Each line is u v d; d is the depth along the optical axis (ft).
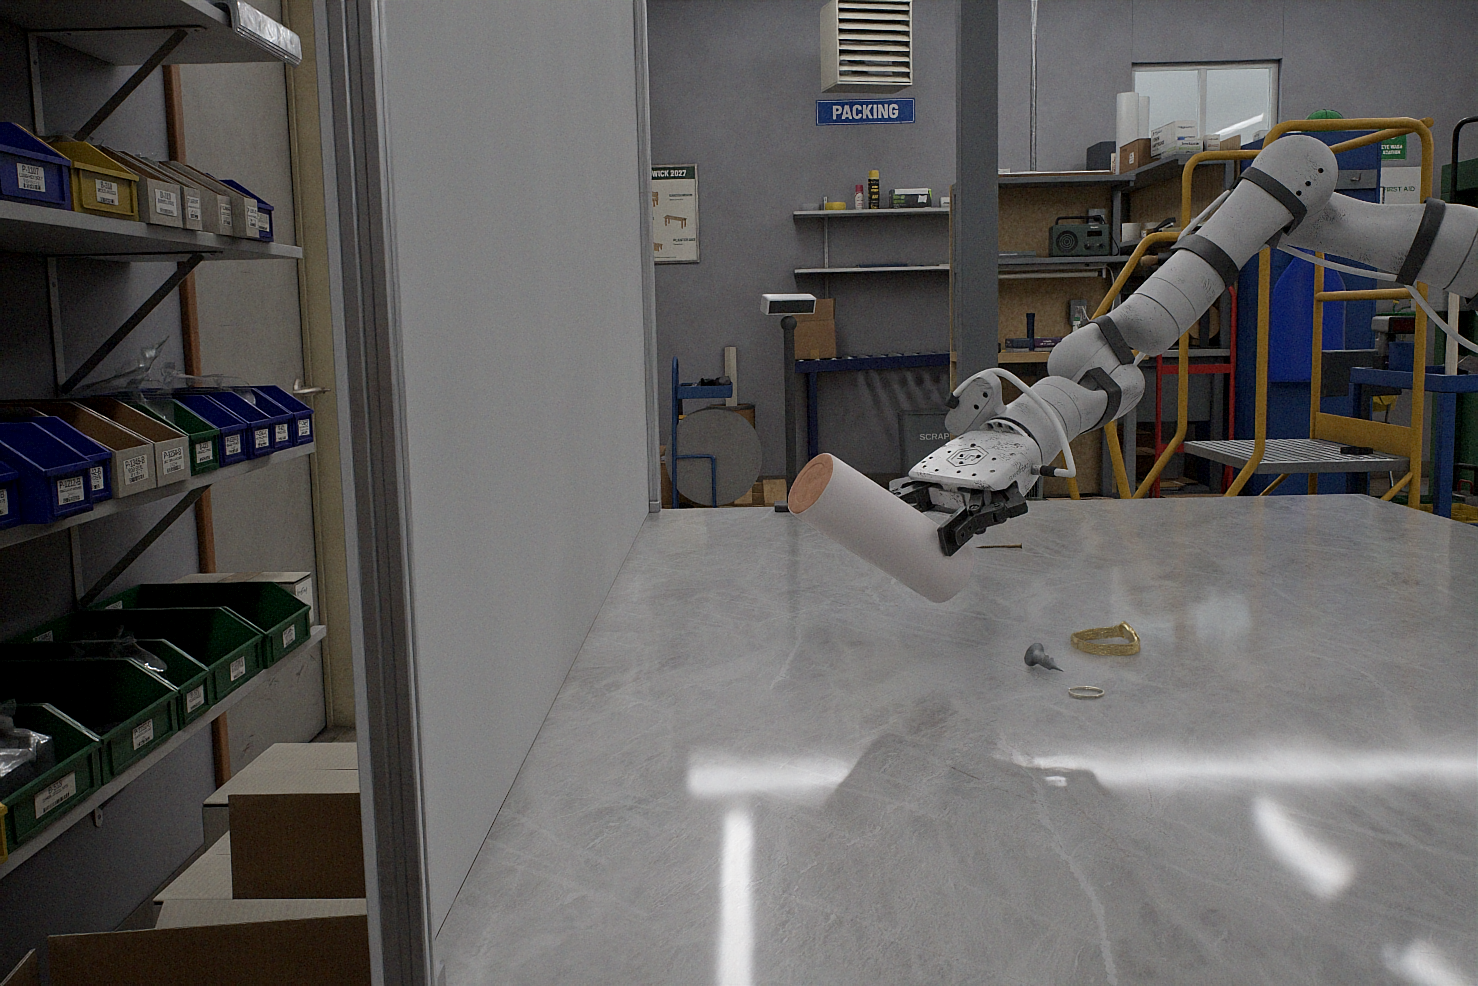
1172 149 21.096
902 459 26.589
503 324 3.146
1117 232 20.724
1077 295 21.015
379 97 1.864
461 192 2.709
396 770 1.996
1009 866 2.604
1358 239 4.937
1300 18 26.387
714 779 3.136
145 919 7.657
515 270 3.327
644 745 3.399
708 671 4.098
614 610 4.995
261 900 4.662
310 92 11.323
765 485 25.474
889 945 2.289
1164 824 2.797
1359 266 19.557
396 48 2.220
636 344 6.949
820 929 2.355
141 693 5.868
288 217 11.272
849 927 2.360
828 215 26.584
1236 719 3.498
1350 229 4.955
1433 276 4.818
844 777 3.128
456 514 2.596
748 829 2.824
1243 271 20.765
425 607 2.333
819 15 26.478
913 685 3.890
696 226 26.977
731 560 5.971
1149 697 3.714
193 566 8.457
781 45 26.557
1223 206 4.831
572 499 4.302
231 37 6.892
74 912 6.900
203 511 8.507
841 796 3.005
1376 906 2.393
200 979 4.088
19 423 4.937
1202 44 26.468
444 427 2.510
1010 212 20.868
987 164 11.840
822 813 2.905
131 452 5.464
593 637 4.575
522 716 3.285
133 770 5.467
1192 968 2.185
